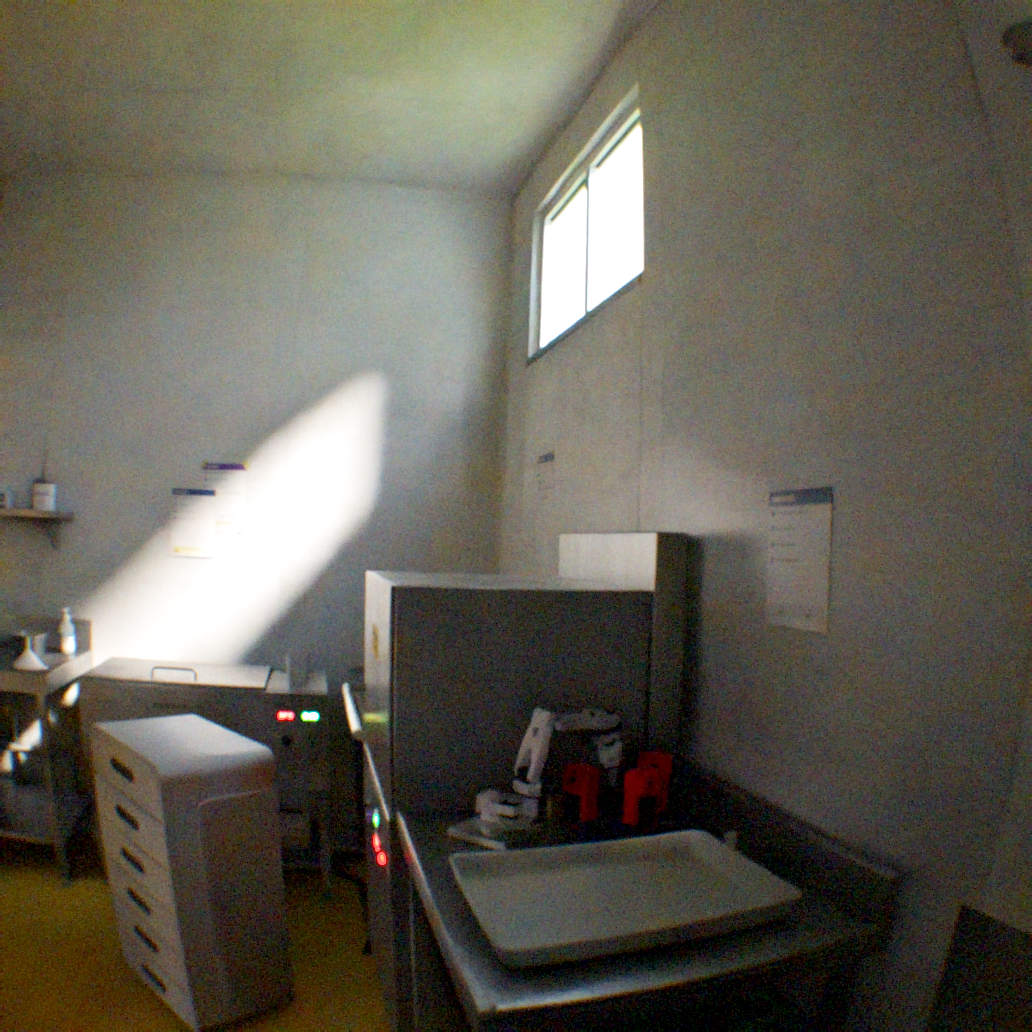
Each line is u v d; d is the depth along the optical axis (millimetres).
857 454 1257
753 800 1402
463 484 3600
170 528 3207
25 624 2961
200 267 3257
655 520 2052
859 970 1081
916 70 1022
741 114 1609
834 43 1233
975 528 978
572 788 1536
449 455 3584
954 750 976
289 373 3379
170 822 1681
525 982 894
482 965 937
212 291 3275
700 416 1828
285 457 3370
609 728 1567
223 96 2592
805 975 926
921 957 946
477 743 1616
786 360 1475
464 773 1606
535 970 929
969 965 839
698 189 1835
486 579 2008
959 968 857
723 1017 1208
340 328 3449
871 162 1178
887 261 1162
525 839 1443
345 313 3457
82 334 3084
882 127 1135
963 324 997
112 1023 1593
